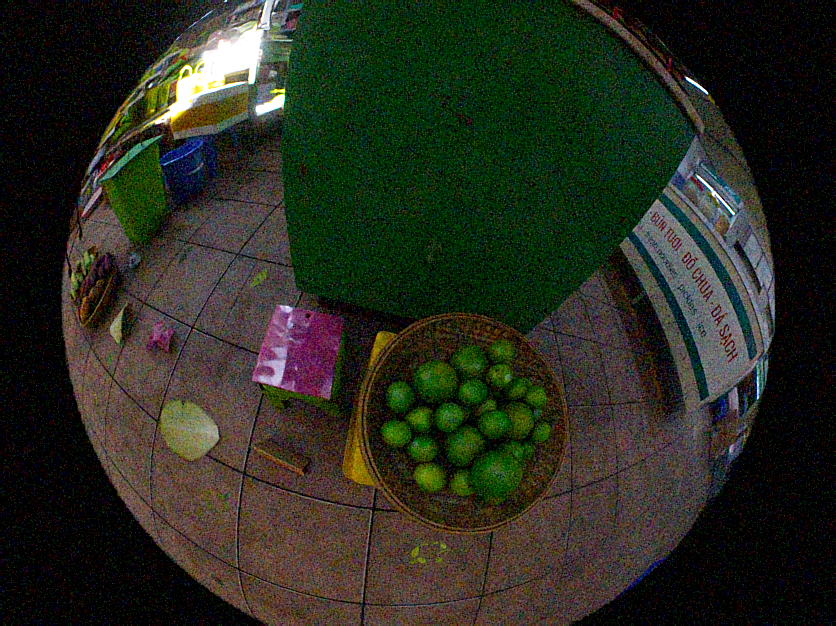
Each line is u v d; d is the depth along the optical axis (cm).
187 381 38.8
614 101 15.9
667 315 92.0
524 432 30.4
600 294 114.7
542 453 34.2
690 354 68.9
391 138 27.1
